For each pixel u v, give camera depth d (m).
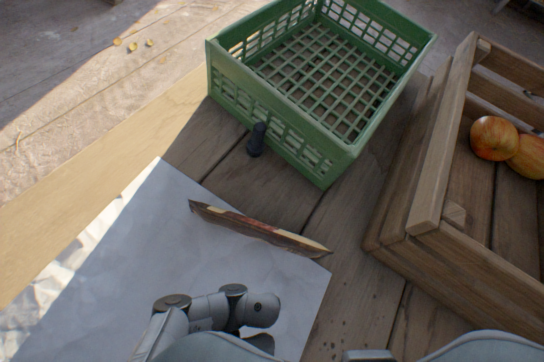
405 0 2.405
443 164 0.309
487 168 0.524
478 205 0.473
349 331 0.341
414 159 0.394
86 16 1.519
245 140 0.456
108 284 0.315
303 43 0.610
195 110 0.467
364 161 0.484
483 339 0.057
